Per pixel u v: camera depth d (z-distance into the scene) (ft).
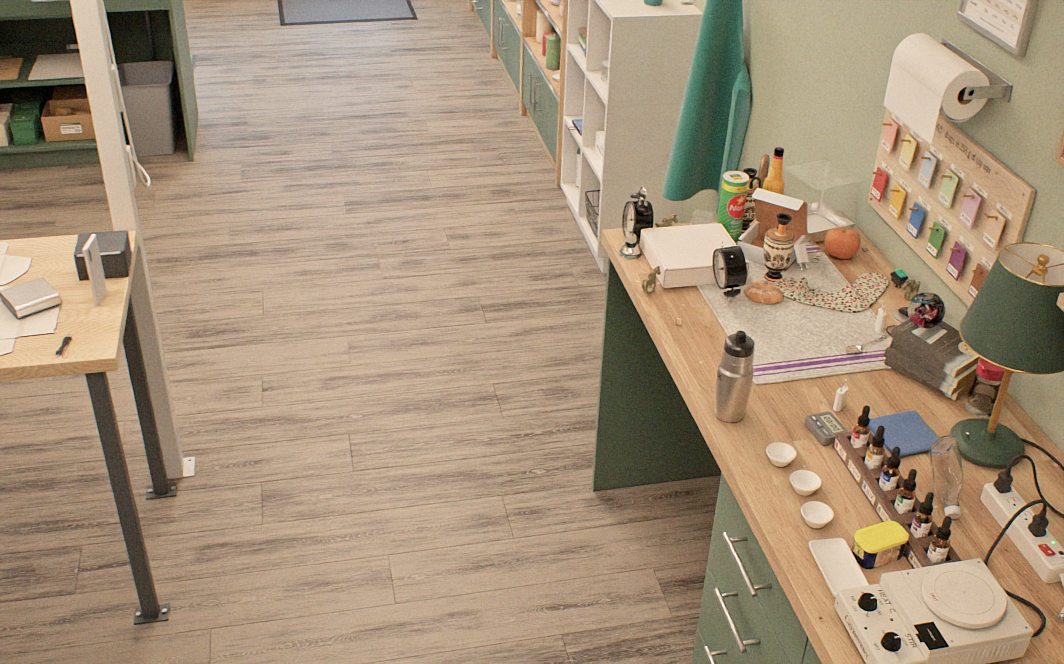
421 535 10.838
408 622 9.926
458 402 12.606
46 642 9.551
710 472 11.683
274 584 10.232
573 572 10.510
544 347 13.571
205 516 10.930
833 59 10.252
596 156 14.877
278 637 9.721
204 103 19.326
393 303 14.256
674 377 8.226
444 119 19.115
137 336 10.182
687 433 11.316
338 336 13.597
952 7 8.313
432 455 11.831
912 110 8.131
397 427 12.196
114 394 12.474
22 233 15.377
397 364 13.165
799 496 7.058
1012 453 7.379
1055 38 7.204
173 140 17.503
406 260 15.157
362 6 23.853
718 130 12.816
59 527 10.712
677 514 11.221
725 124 12.757
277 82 20.228
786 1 11.104
